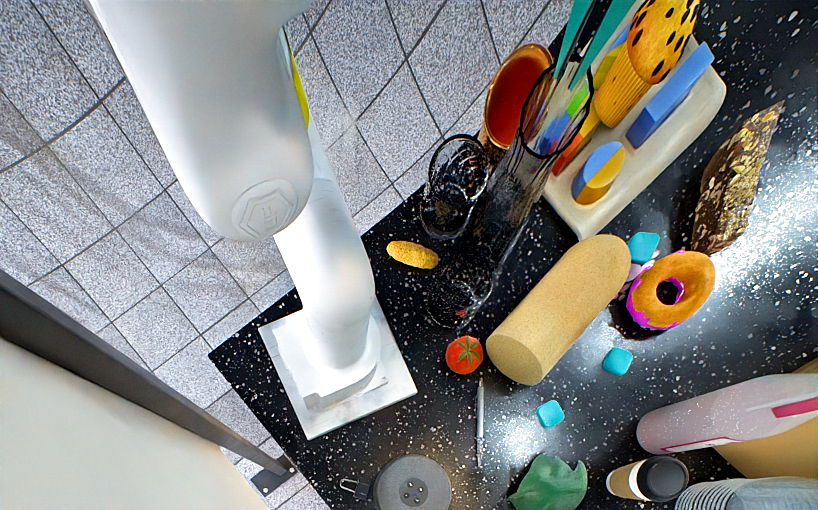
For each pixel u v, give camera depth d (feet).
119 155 4.804
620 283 2.114
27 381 0.890
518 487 2.371
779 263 2.401
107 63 4.803
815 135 2.397
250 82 0.686
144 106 0.806
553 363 2.125
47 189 4.785
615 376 2.384
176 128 0.721
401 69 4.890
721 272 2.395
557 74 1.400
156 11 0.615
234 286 4.846
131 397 1.425
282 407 2.327
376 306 2.299
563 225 2.369
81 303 4.795
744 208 2.286
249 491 2.284
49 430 0.812
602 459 2.385
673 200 2.385
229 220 0.854
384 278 2.340
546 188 2.323
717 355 2.399
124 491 0.905
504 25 4.920
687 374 2.396
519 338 2.033
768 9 2.384
